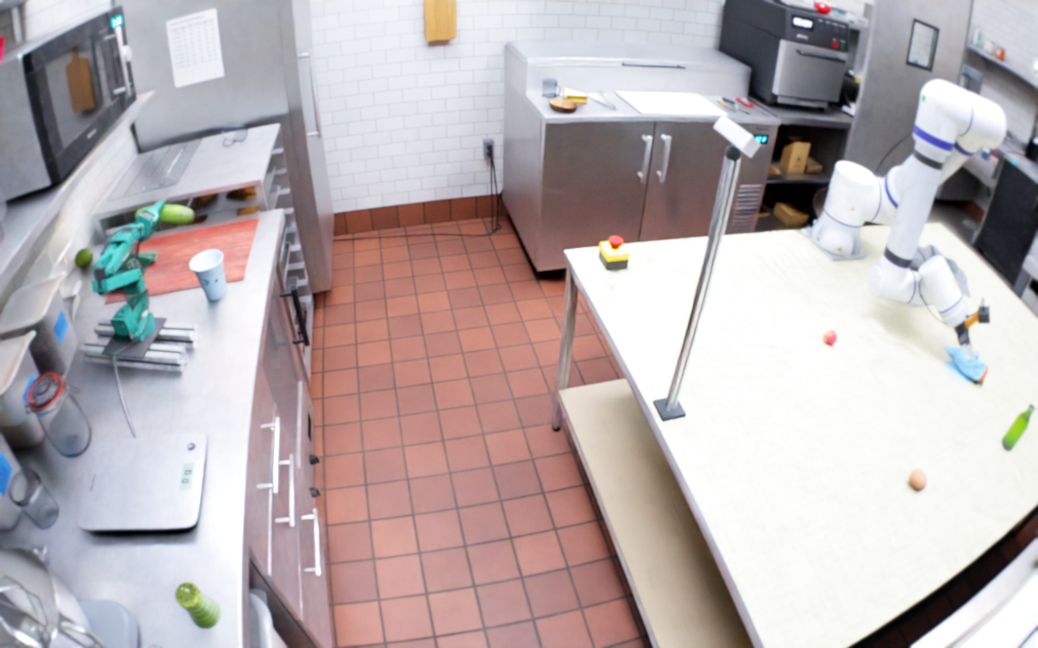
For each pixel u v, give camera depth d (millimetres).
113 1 1567
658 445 1847
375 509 1903
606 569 1739
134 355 1084
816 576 903
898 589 848
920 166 1185
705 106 2471
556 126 2305
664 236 2789
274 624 1145
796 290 1600
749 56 2644
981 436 1125
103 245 1534
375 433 2163
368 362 2460
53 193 812
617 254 1616
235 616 723
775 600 876
